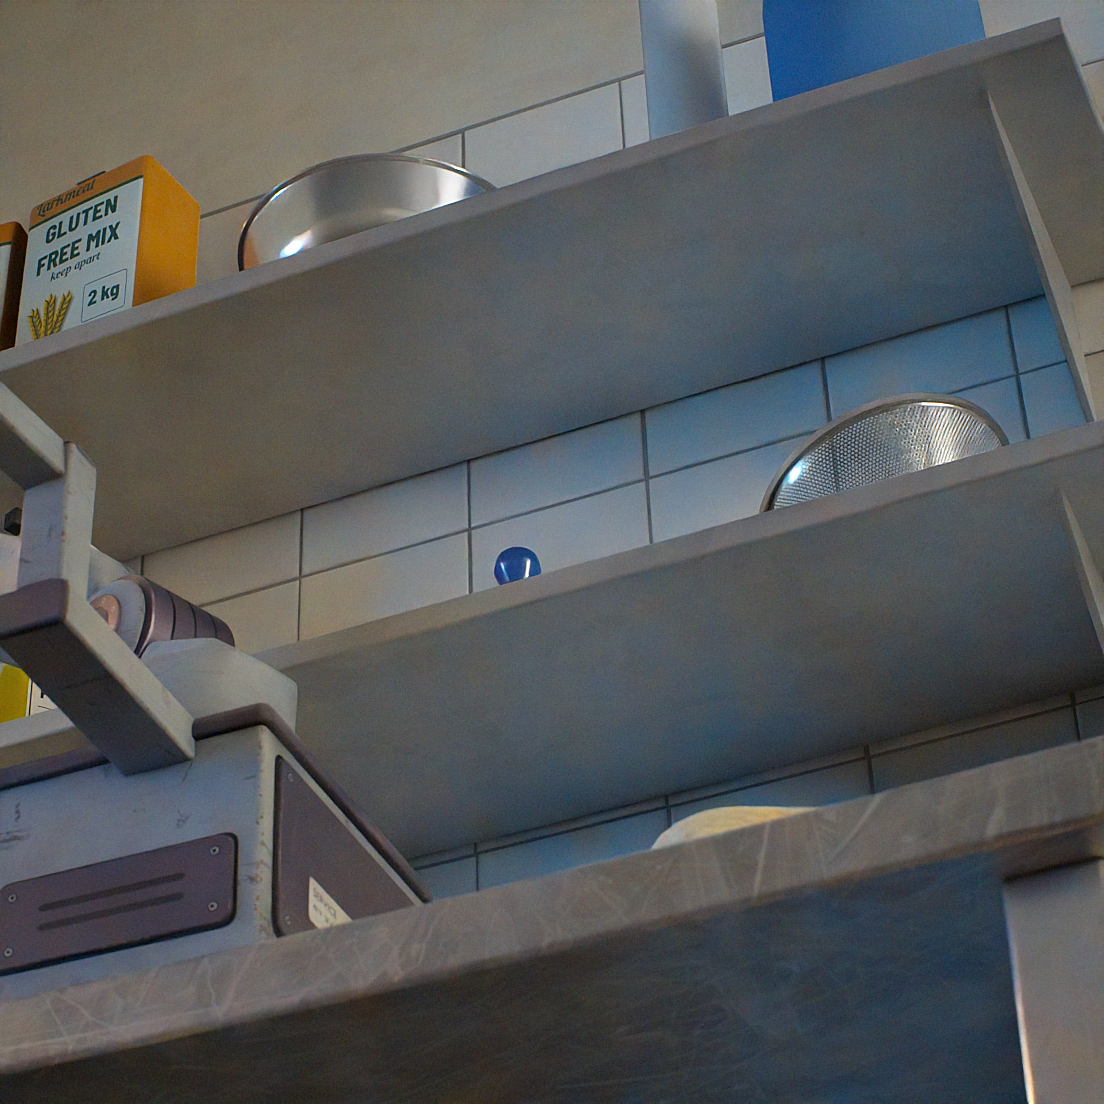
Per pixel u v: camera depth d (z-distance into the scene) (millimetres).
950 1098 1184
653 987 1096
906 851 1032
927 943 1076
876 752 2010
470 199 2100
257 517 2365
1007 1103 1191
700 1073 1156
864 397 2193
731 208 2090
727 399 2246
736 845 1063
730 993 1102
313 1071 1145
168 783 1392
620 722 1978
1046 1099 982
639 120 2464
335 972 1103
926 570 1849
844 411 2193
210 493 2338
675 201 2083
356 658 1907
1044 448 1768
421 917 1102
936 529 1814
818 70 2092
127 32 2842
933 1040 1141
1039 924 1022
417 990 1092
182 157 2692
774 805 2019
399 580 2277
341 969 1103
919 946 1078
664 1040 1131
